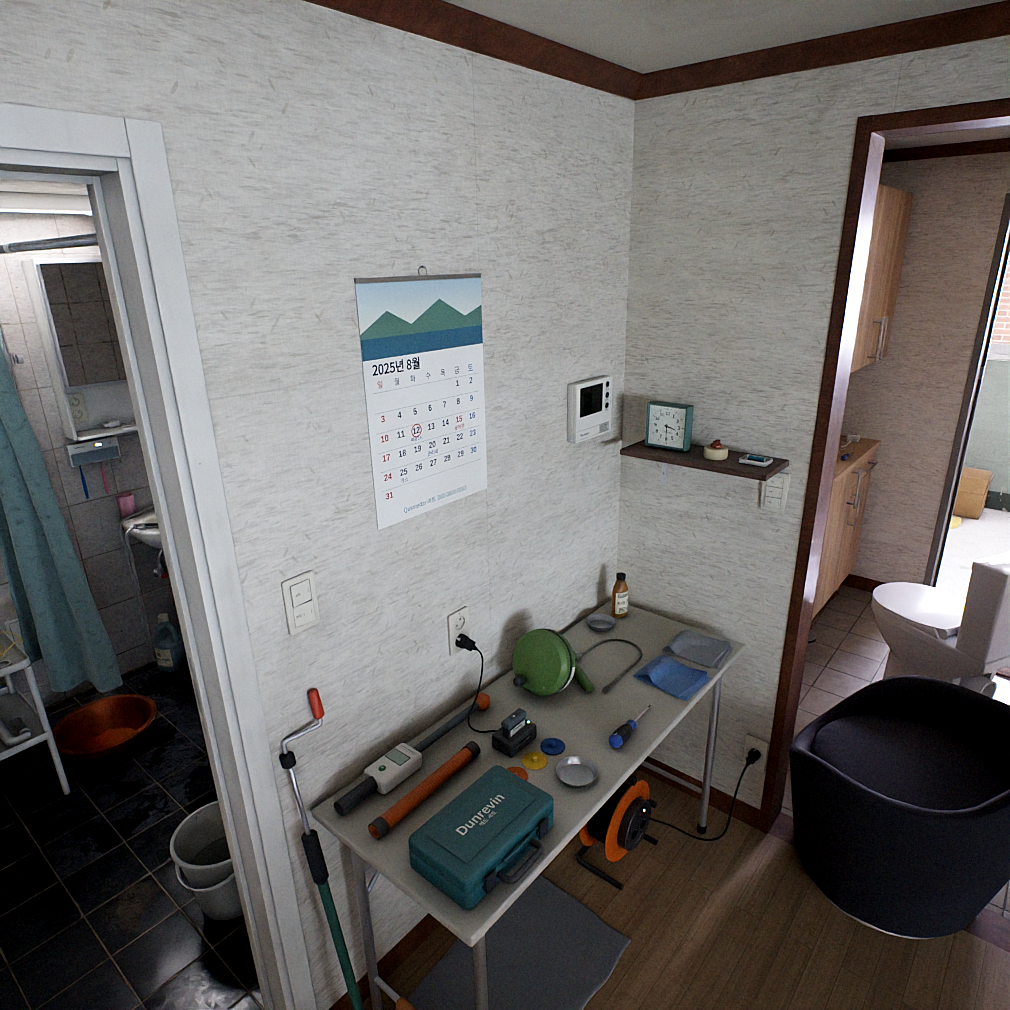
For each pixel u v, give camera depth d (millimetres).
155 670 3277
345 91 1199
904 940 1907
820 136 1614
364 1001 1783
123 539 3015
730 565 2089
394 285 1369
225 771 1370
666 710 1769
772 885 2087
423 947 1922
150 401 1101
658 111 1843
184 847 2027
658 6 1310
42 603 2429
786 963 1854
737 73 1676
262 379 1194
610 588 2376
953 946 1886
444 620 1717
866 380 3587
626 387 2150
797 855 2189
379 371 1386
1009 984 1783
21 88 853
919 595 2943
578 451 2032
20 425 2190
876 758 1992
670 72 1749
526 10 1318
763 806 2252
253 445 1208
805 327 1757
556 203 1711
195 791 2514
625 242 1990
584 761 1582
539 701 1817
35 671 2945
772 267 1767
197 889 1914
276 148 1125
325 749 1496
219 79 1033
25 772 2624
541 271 1722
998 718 2020
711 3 1300
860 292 1749
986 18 1342
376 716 1600
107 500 3027
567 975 1827
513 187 1579
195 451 1116
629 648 2053
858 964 1846
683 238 1898
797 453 1861
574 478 2046
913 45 1445
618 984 1811
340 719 1512
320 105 1169
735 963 1858
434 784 1503
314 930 1590
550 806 1382
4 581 2783
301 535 1328
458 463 1628
